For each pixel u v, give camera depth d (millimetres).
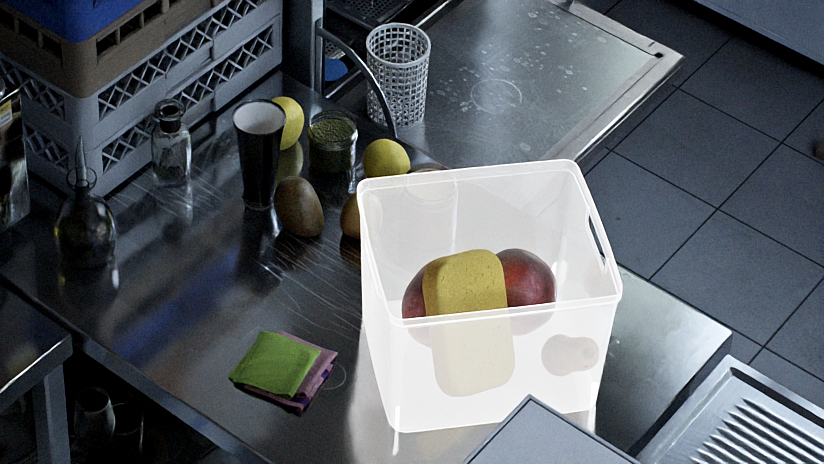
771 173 4884
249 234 3293
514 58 3794
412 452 2977
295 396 3037
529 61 3790
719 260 4654
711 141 4958
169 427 3922
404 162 3348
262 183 3304
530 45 3825
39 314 3138
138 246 3259
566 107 3699
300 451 2967
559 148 3613
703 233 4717
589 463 2438
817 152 4926
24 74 3365
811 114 5054
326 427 3003
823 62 4921
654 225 4728
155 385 3052
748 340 4474
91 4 3106
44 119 3268
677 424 3024
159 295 3182
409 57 3651
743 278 4615
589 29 3871
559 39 3844
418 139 3612
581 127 3658
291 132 3408
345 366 3094
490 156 3589
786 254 4681
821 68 5159
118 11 3167
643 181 4838
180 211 3324
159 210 3323
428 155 3580
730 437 3019
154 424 3925
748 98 5087
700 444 3008
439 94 3706
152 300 3173
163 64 3414
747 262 4654
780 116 5042
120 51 3212
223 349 3106
